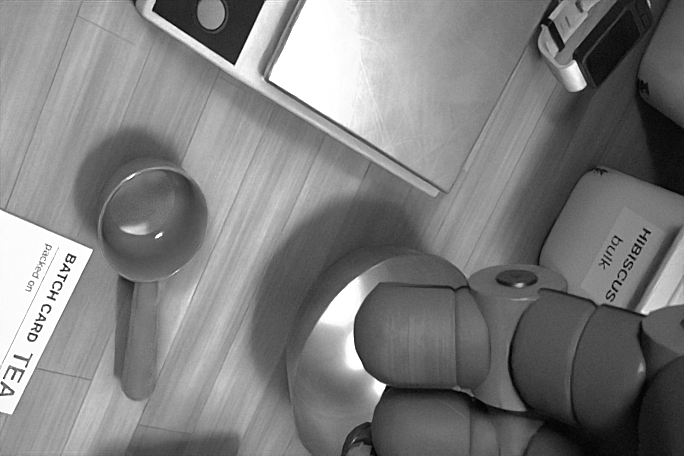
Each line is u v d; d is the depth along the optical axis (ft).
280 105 1.571
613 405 0.318
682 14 1.926
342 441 1.836
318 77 1.411
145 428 1.723
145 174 1.473
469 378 0.376
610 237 1.917
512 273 0.386
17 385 1.528
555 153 2.004
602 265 1.913
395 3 1.427
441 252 1.947
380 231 1.826
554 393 0.342
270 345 1.801
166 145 1.488
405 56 1.483
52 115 1.365
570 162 2.044
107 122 1.416
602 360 0.322
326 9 1.366
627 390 0.313
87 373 1.599
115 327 1.588
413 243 1.890
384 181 1.774
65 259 1.474
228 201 1.600
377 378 0.390
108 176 1.457
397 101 1.514
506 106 1.862
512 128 1.899
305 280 1.776
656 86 1.954
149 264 1.495
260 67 1.389
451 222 1.923
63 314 1.522
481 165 1.897
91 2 1.323
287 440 1.945
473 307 0.373
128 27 1.369
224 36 1.349
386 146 1.544
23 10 1.278
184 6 1.321
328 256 1.781
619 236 1.896
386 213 1.813
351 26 1.402
